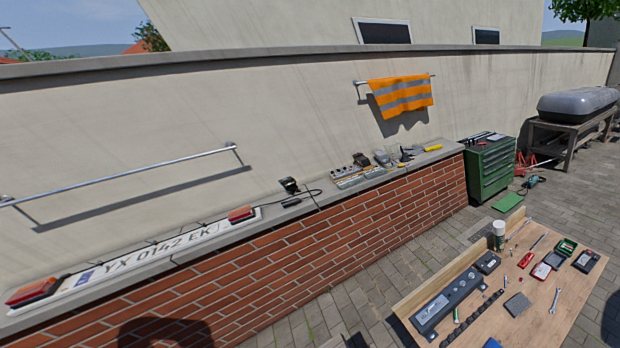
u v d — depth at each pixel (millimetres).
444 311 654
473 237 2039
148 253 902
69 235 838
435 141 2134
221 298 1120
